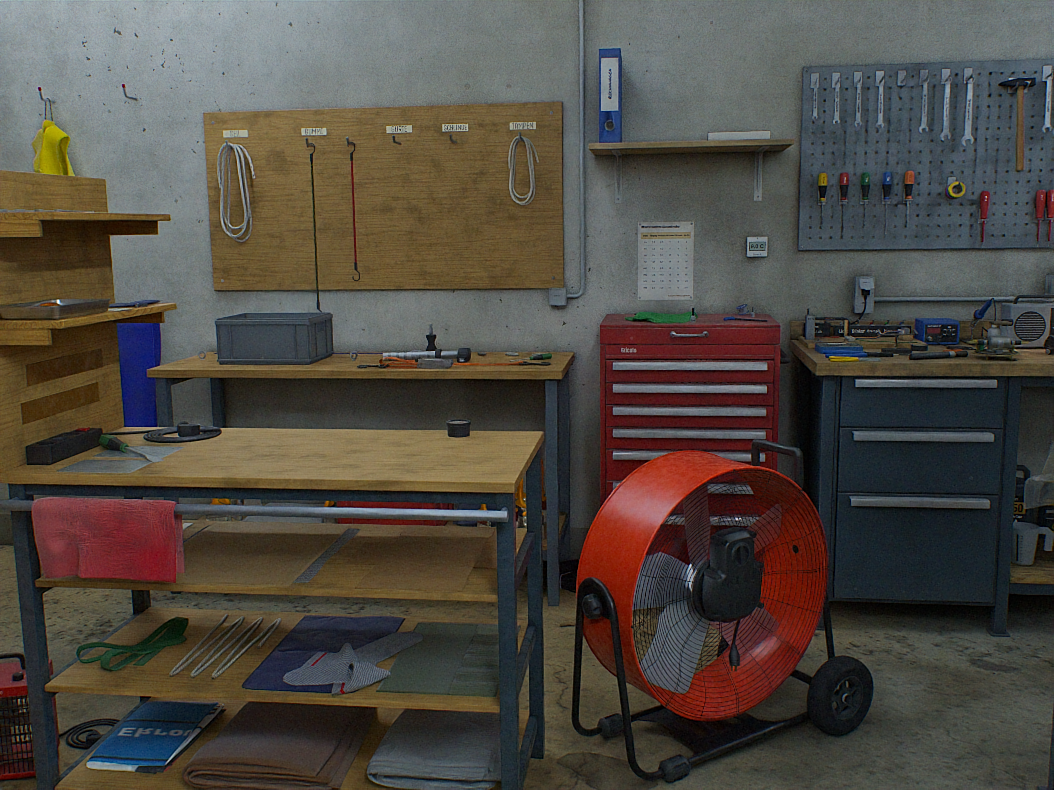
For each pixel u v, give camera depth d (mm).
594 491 4163
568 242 4018
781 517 2848
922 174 3797
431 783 2284
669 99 3884
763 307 3961
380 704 2189
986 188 3777
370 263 4119
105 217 2287
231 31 4057
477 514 2029
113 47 4128
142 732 2524
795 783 2520
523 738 2522
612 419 3626
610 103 3622
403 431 2586
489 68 3951
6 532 4537
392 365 3763
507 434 2529
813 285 3924
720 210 3924
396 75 4001
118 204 4230
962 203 3808
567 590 3880
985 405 3269
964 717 2842
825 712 2689
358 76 4021
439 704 2171
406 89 4005
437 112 3990
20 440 2264
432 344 4002
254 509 2089
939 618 3553
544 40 3909
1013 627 3465
